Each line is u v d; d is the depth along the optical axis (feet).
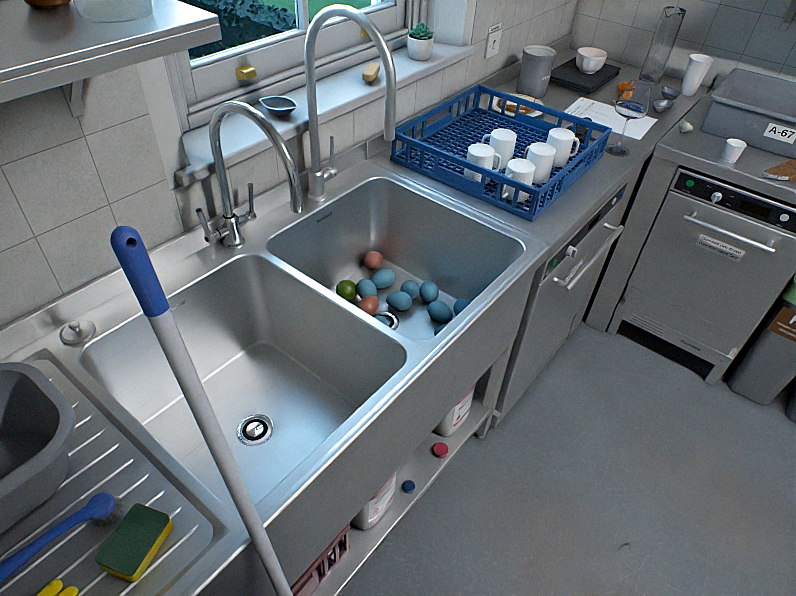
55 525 2.815
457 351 4.087
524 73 6.817
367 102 5.182
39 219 3.379
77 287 3.795
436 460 5.732
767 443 6.841
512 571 5.583
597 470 6.462
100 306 3.942
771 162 6.007
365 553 5.009
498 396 6.490
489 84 6.978
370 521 5.056
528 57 6.666
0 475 2.978
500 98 6.829
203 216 4.139
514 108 6.576
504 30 6.743
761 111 5.989
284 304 4.574
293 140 4.776
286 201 4.997
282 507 2.914
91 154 3.446
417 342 3.824
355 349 4.208
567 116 5.921
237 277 4.521
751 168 5.888
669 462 6.583
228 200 4.240
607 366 7.649
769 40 6.836
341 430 3.278
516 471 6.406
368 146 5.584
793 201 5.655
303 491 3.012
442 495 6.148
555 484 6.307
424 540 5.773
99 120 3.388
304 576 4.378
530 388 7.307
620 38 7.900
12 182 3.162
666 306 7.237
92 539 2.773
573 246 5.446
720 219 6.220
